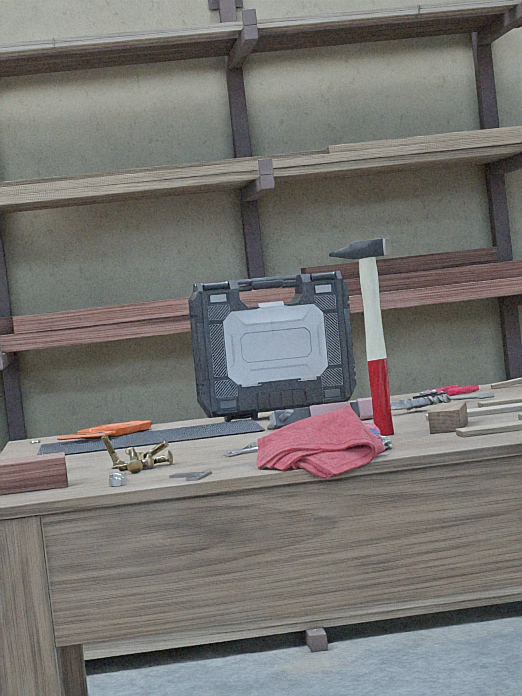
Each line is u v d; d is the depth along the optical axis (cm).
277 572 212.0
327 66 480.2
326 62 480.2
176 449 254.3
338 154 433.4
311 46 469.4
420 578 214.3
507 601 436.6
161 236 476.5
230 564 211.3
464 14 444.3
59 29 470.8
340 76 480.8
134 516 209.6
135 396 477.4
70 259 473.7
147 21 473.6
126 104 473.8
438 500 214.2
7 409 467.7
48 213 472.4
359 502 212.9
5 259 471.5
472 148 438.3
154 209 476.0
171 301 436.0
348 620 431.5
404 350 486.2
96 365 475.7
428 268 466.5
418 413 269.6
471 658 398.9
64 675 295.9
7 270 471.7
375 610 431.7
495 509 215.1
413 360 486.6
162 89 474.9
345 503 212.7
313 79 479.9
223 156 477.7
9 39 469.2
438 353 487.4
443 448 216.5
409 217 484.8
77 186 426.1
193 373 479.1
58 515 208.5
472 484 214.6
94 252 474.4
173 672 418.6
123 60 456.1
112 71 473.0
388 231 484.3
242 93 472.0
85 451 264.4
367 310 240.0
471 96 485.6
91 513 208.9
